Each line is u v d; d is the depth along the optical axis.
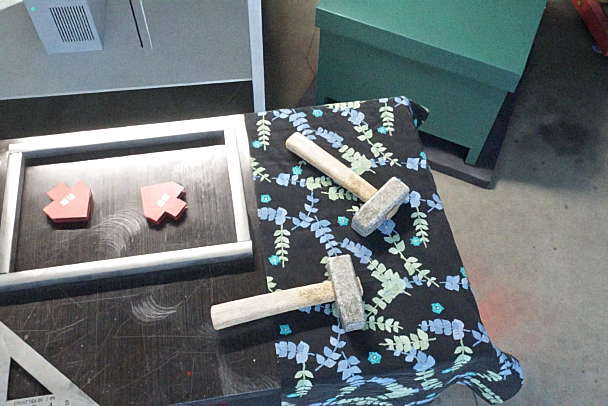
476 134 2.113
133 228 1.142
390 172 1.233
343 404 1.157
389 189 1.157
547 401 1.844
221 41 2.312
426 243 1.146
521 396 1.850
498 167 2.321
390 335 1.044
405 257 1.128
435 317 1.065
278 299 1.037
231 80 2.209
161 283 1.083
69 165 1.216
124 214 1.158
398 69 2.028
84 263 1.072
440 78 1.981
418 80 2.029
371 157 1.252
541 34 2.737
